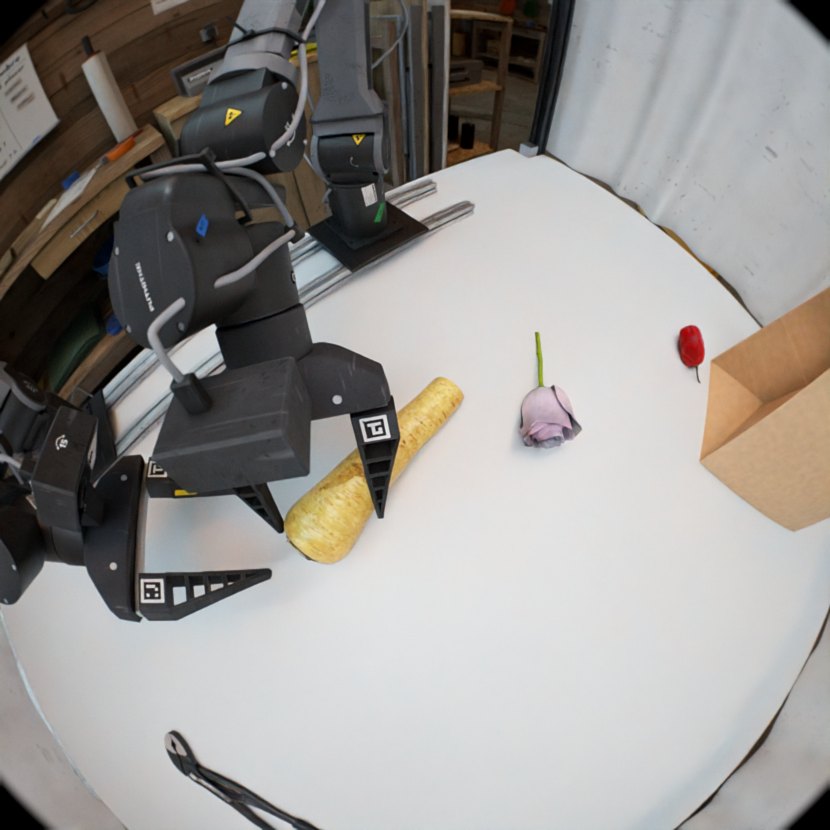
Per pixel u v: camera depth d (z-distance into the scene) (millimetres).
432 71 863
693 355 349
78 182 608
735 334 392
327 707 242
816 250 220
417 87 893
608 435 338
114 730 187
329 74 218
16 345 871
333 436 344
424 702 245
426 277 420
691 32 138
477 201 486
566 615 272
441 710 241
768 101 134
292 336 185
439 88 942
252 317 167
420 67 814
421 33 675
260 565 296
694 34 138
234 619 273
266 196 151
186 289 104
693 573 274
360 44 191
